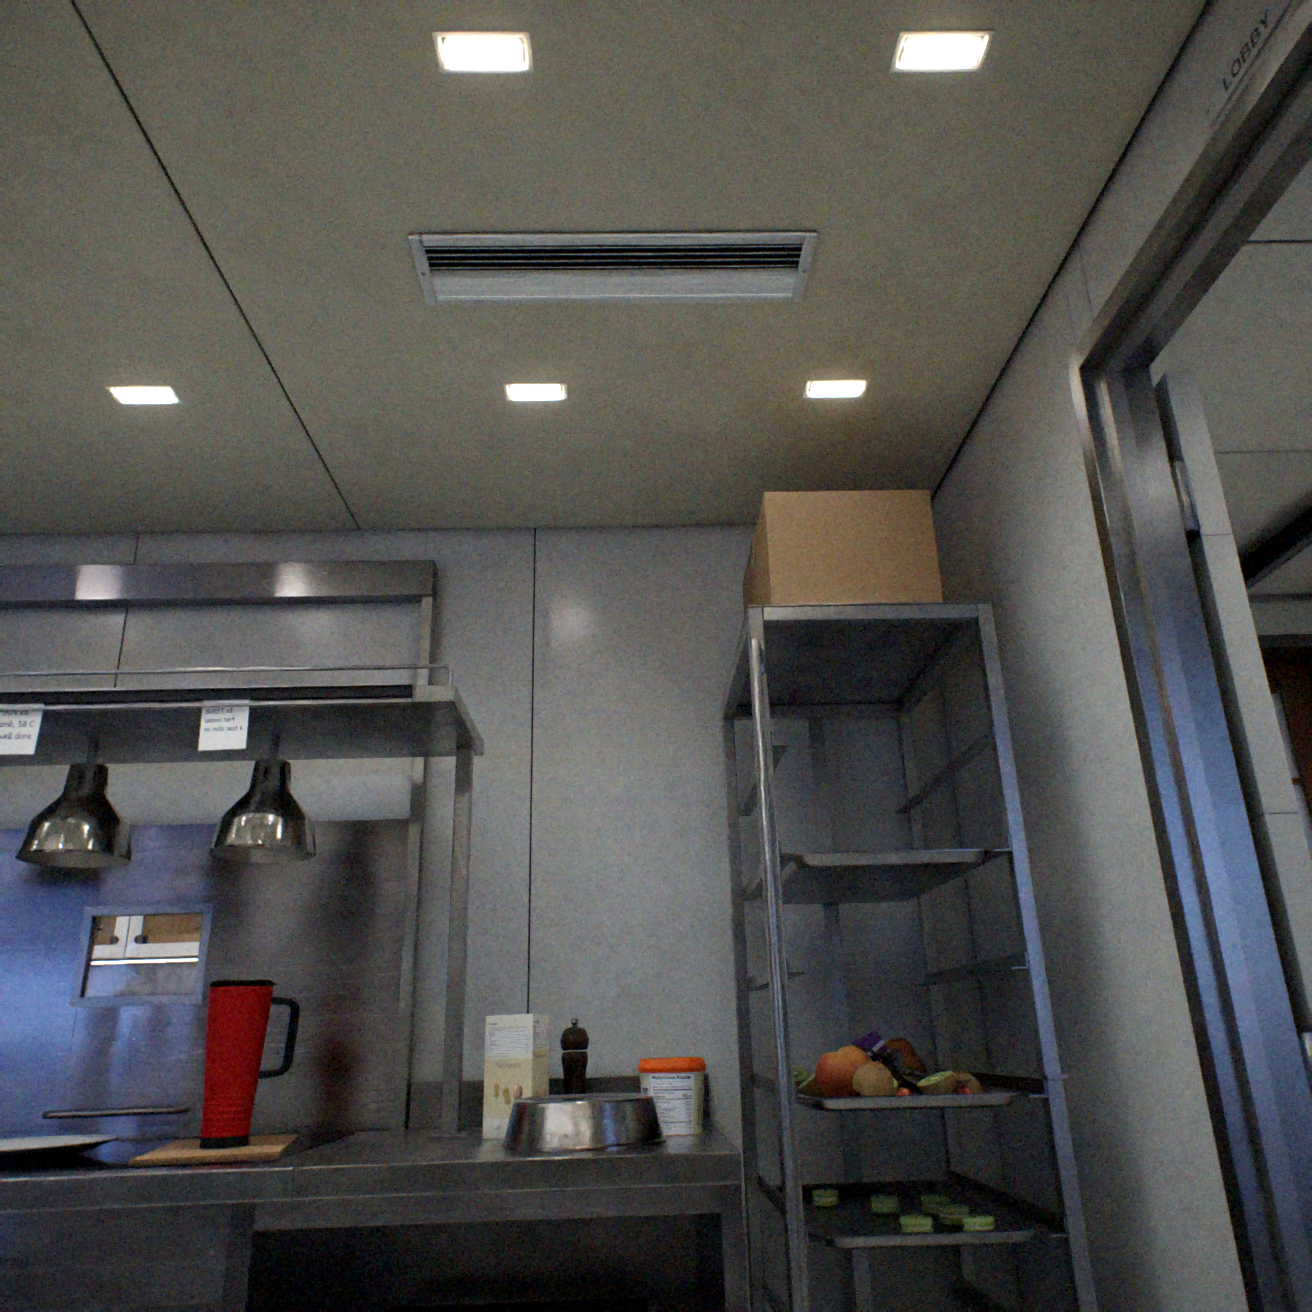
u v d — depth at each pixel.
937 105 1.356
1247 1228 1.204
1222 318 1.734
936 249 1.603
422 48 1.259
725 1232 1.414
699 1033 2.071
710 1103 2.028
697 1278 1.902
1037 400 1.762
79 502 2.267
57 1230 1.399
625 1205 1.422
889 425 2.063
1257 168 1.214
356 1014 2.044
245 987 1.710
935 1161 2.003
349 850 2.151
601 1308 1.757
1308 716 2.877
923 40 1.268
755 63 1.289
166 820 2.191
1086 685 1.594
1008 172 1.464
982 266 1.642
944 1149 2.010
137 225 1.515
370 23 1.227
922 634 1.853
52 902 2.104
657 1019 2.078
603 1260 1.908
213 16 1.215
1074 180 1.482
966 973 1.802
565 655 2.334
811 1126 2.019
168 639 2.327
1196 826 1.343
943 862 1.610
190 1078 2.000
